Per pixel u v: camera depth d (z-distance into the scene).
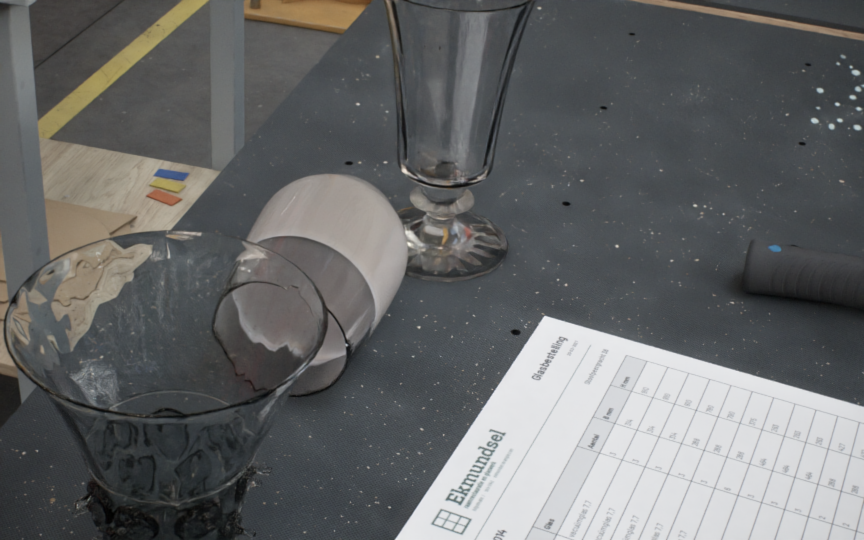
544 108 1.024
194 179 2.093
